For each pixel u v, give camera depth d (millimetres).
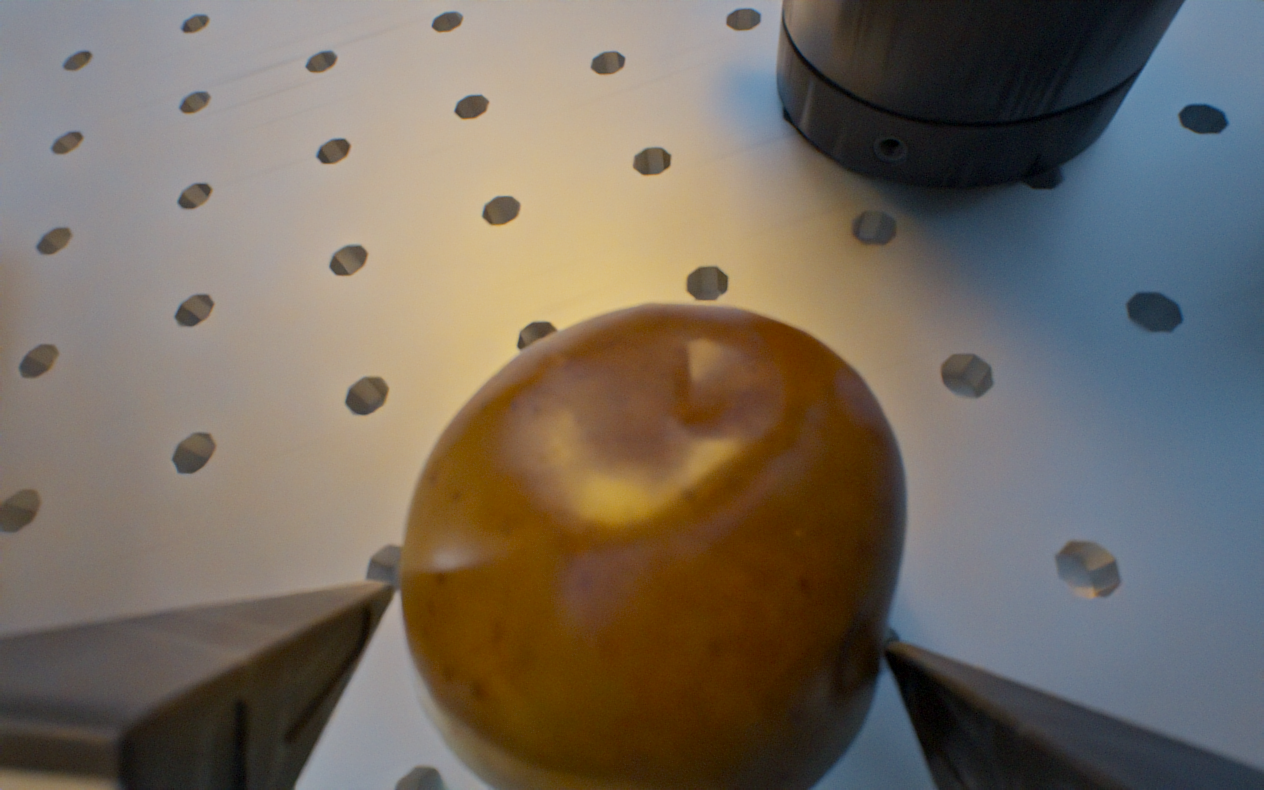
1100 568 147
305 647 78
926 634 140
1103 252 174
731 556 81
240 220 218
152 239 220
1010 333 167
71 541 174
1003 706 81
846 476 88
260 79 250
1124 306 166
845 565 85
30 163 245
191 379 193
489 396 104
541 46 238
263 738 70
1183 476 147
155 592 165
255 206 220
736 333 104
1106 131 190
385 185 217
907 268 179
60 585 169
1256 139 183
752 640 80
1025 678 134
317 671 84
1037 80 156
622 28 237
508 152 217
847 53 169
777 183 197
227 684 62
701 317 109
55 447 188
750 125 209
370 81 241
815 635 83
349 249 210
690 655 79
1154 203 178
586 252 195
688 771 81
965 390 175
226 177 228
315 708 84
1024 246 177
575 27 240
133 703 53
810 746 87
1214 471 147
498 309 190
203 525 172
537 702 82
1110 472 149
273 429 182
